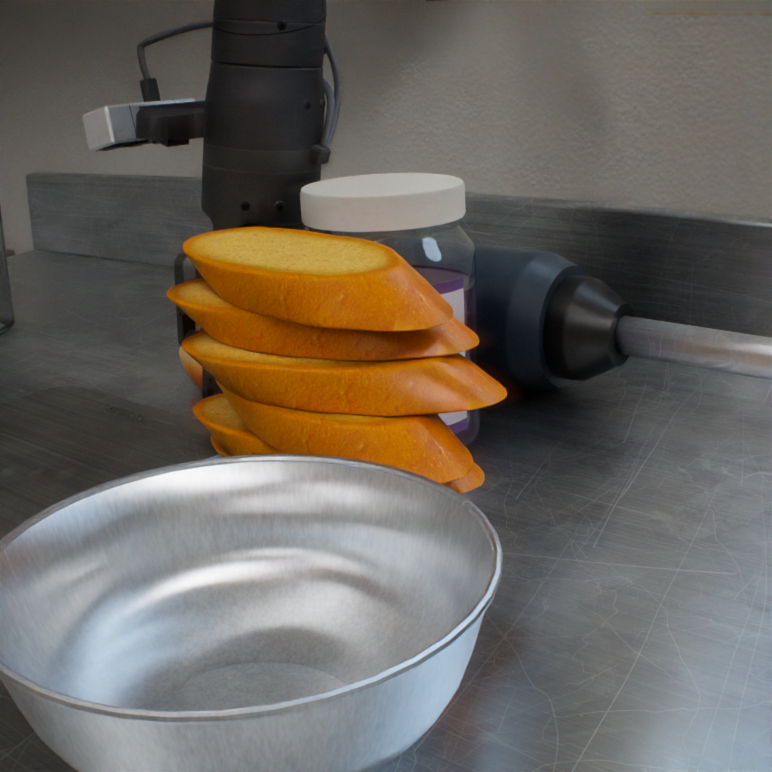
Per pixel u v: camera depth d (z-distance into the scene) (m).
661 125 0.799
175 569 0.431
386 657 0.398
